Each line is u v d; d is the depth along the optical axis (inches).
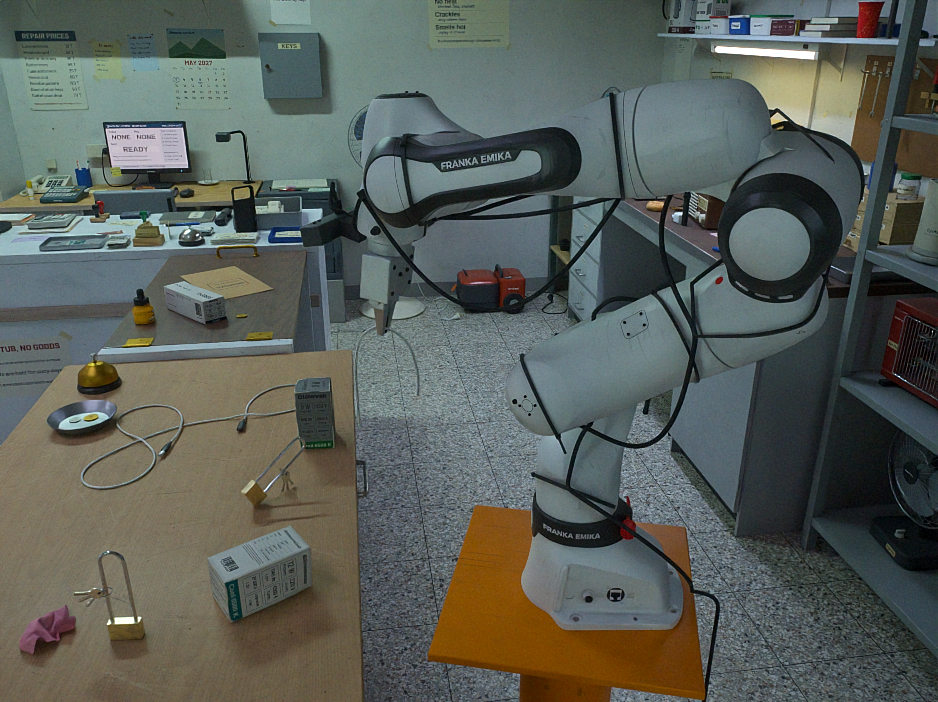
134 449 56.25
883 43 94.19
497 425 132.70
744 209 26.59
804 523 100.92
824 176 27.02
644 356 33.63
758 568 97.82
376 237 38.96
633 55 181.62
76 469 53.71
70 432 57.62
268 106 173.88
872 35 99.82
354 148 180.10
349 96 175.65
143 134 166.98
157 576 43.30
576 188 31.02
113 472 53.35
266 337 73.68
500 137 30.97
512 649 39.00
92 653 37.99
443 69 176.48
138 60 166.48
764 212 26.20
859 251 86.80
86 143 171.14
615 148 29.73
